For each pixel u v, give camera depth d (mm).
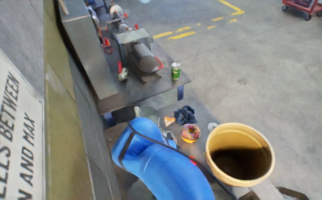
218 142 809
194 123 1024
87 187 405
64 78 589
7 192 166
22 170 198
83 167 432
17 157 198
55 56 584
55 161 299
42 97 348
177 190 209
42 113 306
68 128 433
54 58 560
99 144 750
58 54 640
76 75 859
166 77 1301
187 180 214
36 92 314
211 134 730
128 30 1400
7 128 201
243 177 795
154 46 1584
